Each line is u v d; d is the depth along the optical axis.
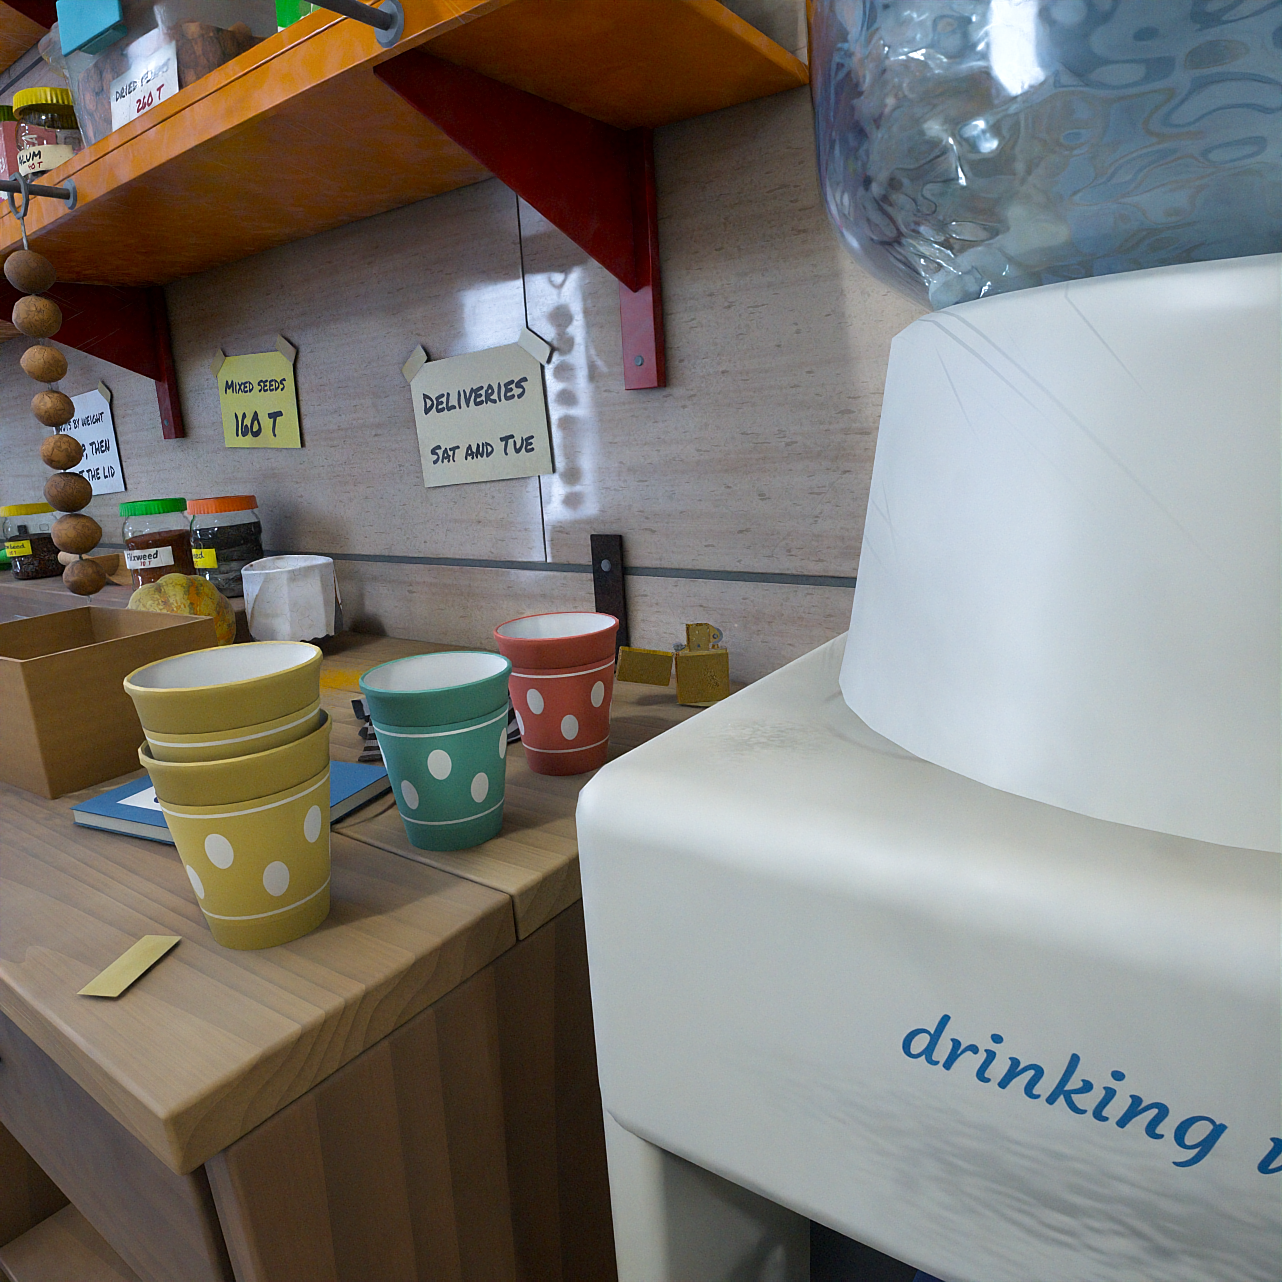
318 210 0.744
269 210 0.730
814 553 0.605
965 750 0.216
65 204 0.602
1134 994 0.158
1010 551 0.204
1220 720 0.173
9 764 0.522
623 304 0.632
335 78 0.425
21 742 0.504
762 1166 0.223
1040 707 0.199
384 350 0.809
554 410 0.708
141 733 0.545
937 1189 0.193
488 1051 0.365
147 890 0.388
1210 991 0.150
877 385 0.553
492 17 0.420
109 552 1.240
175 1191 0.295
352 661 0.796
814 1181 0.214
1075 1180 0.173
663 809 0.220
